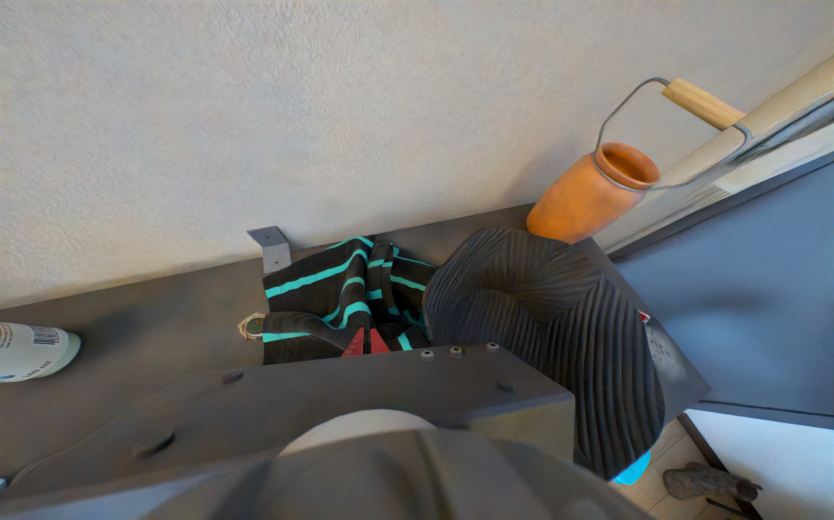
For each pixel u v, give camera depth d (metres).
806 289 0.760
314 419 0.056
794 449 0.868
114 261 0.204
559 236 0.290
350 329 0.167
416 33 0.132
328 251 0.258
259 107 0.138
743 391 0.954
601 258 0.332
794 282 0.777
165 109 0.124
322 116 0.155
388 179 0.229
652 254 1.130
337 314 0.221
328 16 0.114
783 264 0.789
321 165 0.188
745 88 0.303
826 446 0.800
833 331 0.733
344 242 0.267
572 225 0.267
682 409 0.245
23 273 0.184
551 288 0.229
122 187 0.152
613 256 1.298
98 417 0.170
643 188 0.219
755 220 0.821
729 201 0.862
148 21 0.097
